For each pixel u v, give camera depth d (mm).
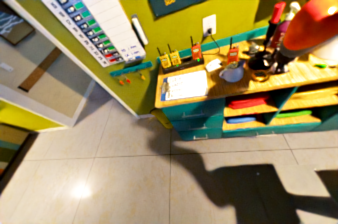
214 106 838
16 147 2524
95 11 786
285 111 1073
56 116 2209
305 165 1087
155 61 1102
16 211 1815
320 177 545
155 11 774
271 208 1016
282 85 647
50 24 874
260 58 699
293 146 1193
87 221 1428
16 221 1726
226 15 795
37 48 2107
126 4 763
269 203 1034
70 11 785
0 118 2203
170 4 742
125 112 2191
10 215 1811
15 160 2468
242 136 1284
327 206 678
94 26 860
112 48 993
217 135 1283
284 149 1203
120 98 1584
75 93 2618
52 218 1582
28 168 2223
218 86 767
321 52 644
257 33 861
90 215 1453
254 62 741
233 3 743
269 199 1047
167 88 887
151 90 1434
